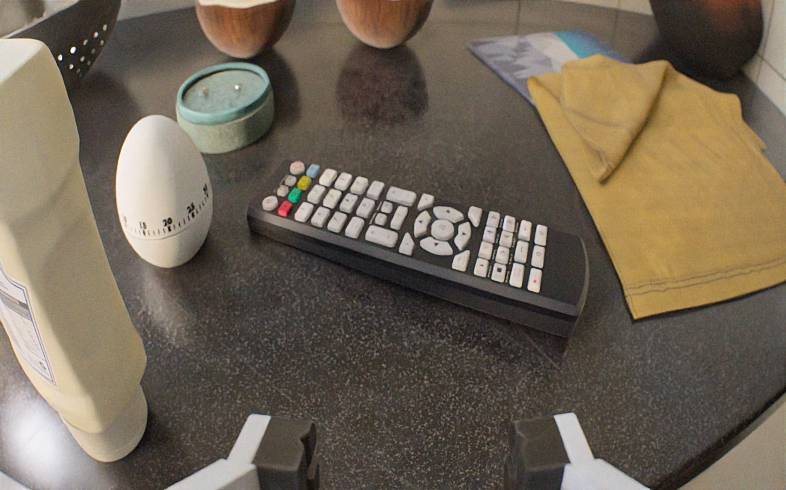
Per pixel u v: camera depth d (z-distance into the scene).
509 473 0.088
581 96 0.384
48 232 0.105
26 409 0.177
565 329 0.206
